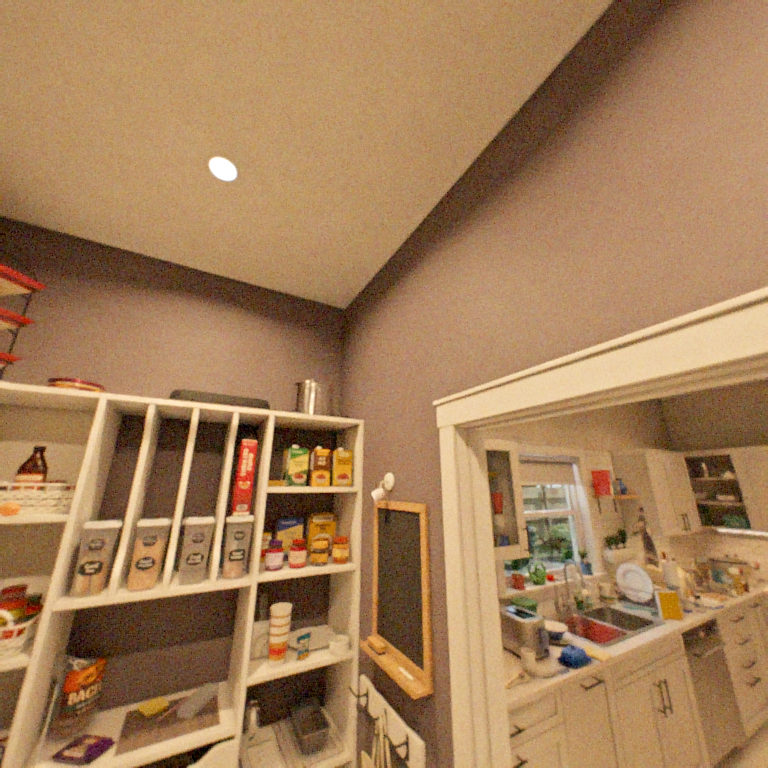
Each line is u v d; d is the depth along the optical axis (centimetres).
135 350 166.5
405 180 135.1
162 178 134.6
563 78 95.2
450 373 120.7
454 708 94.5
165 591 121.9
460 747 90.7
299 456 162.9
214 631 153.5
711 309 56.8
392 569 133.4
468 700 91.1
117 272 171.3
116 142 120.5
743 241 56.5
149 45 93.8
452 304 125.7
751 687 259.9
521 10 86.6
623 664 195.5
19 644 104.1
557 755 157.5
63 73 100.3
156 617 144.9
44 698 114.3
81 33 91.4
